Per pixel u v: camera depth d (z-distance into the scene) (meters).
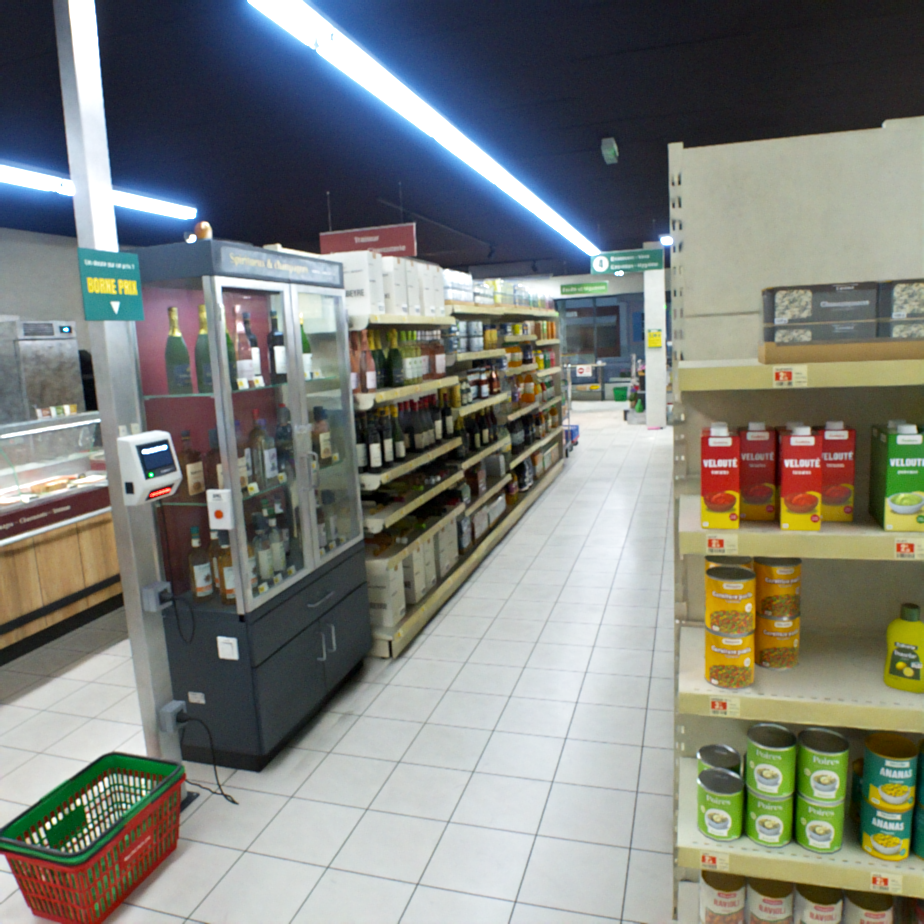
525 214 8.186
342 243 6.423
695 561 1.784
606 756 2.764
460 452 4.993
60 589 4.180
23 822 2.096
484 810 2.484
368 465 3.632
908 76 3.995
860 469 1.639
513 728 3.006
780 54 3.612
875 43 3.496
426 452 4.249
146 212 6.770
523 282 17.560
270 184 5.965
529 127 4.742
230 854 2.319
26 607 3.955
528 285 17.537
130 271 2.363
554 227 9.295
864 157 1.533
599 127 4.819
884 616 1.674
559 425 8.672
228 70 3.462
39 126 4.072
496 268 14.449
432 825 2.420
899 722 1.362
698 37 3.364
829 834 1.478
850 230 1.565
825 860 1.468
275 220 7.652
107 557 4.533
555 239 10.483
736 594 1.450
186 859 2.303
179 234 8.137
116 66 3.308
